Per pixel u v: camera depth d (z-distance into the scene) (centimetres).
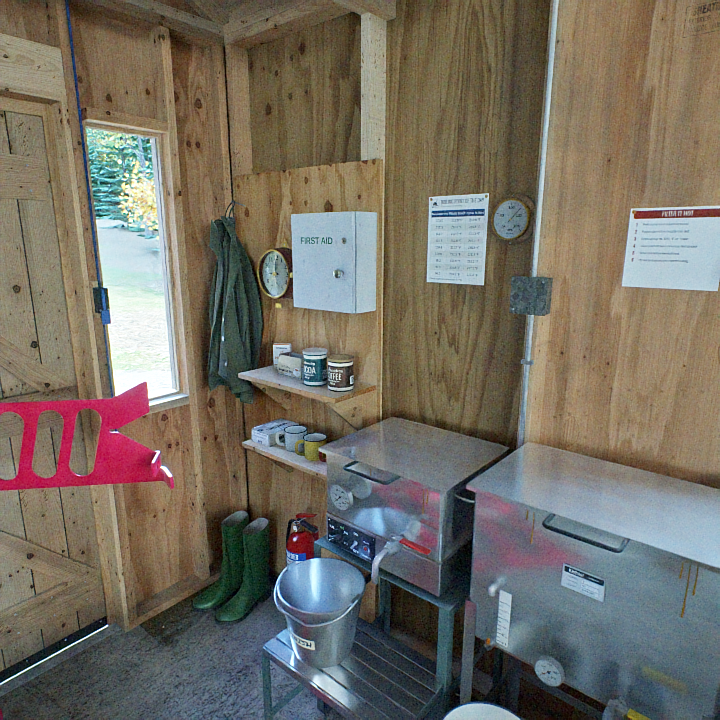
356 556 161.3
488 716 136.8
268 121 217.0
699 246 128.6
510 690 173.4
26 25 169.2
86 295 187.3
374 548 153.2
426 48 165.9
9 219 174.7
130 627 221.3
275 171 204.3
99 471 134.6
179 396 224.0
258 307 221.4
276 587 153.1
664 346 137.5
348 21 183.0
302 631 144.2
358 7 163.1
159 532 235.2
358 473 142.5
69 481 134.2
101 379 196.3
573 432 157.3
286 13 189.0
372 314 185.5
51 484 133.7
